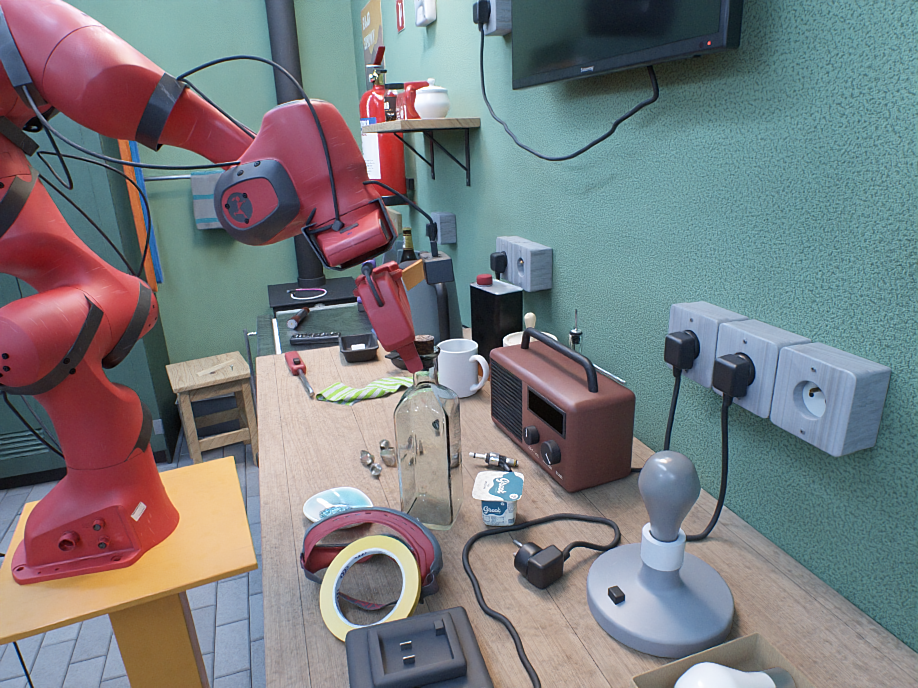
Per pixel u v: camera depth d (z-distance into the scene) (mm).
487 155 1435
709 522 758
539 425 866
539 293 1264
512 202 1332
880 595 590
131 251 2522
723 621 577
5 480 2545
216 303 3032
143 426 861
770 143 645
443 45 1629
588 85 972
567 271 1131
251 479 2578
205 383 2443
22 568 825
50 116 782
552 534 748
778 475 700
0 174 720
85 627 1797
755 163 669
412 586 605
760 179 665
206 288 2995
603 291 1018
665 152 814
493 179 1420
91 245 2342
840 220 578
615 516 778
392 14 2104
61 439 805
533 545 674
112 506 824
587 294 1071
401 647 529
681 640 558
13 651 1712
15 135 741
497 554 716
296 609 641
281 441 1006
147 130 690
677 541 591
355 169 638
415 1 1718
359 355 1336
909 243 517
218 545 870
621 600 601
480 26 1193
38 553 814
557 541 734
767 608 617
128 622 899
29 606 761
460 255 1742
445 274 640
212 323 3056
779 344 616
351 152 637
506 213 1373
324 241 620
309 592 665
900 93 506
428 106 1427
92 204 2301
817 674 539
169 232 2863
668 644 557
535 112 1165
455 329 1296
